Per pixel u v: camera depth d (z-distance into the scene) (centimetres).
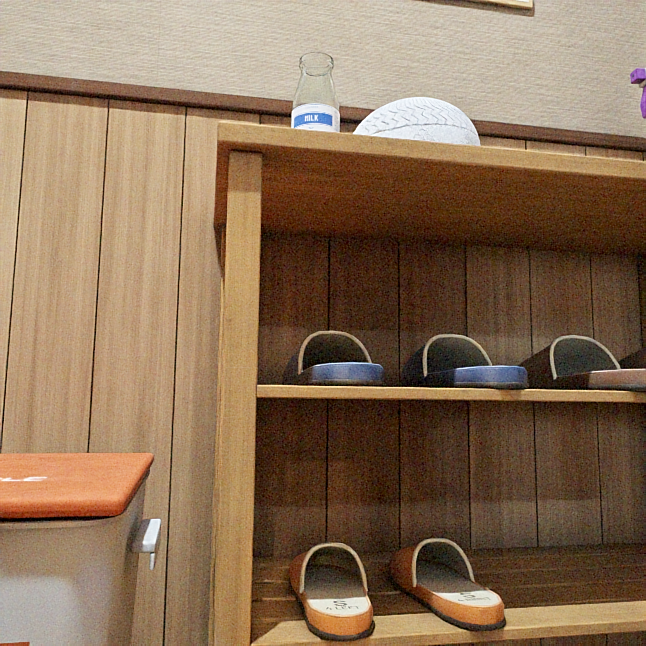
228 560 52.5
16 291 79.3
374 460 85.6
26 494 40.9
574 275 95.1
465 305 91.1
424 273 90.4
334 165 60.7
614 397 61.6
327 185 66.5
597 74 101.3
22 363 78.4
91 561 41.0
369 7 94.8
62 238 81.2
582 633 57.9
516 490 89.1
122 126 84.5
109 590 42.5
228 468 53.4
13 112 82.0
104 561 41.8
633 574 74.5
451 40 96.8
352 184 66.1
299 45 91.8
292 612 59.9
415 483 86.3
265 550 81.3
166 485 80.0
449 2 97.6
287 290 86.2
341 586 63.4
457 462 87.9
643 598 65.9
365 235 86.8
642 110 82.6
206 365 82.8
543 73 99.3
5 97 82.0
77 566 40.5
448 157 59.7
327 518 83.4
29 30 84.4
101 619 41.7
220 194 69.9
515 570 75.8
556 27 100.9
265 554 81.3
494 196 69.4
